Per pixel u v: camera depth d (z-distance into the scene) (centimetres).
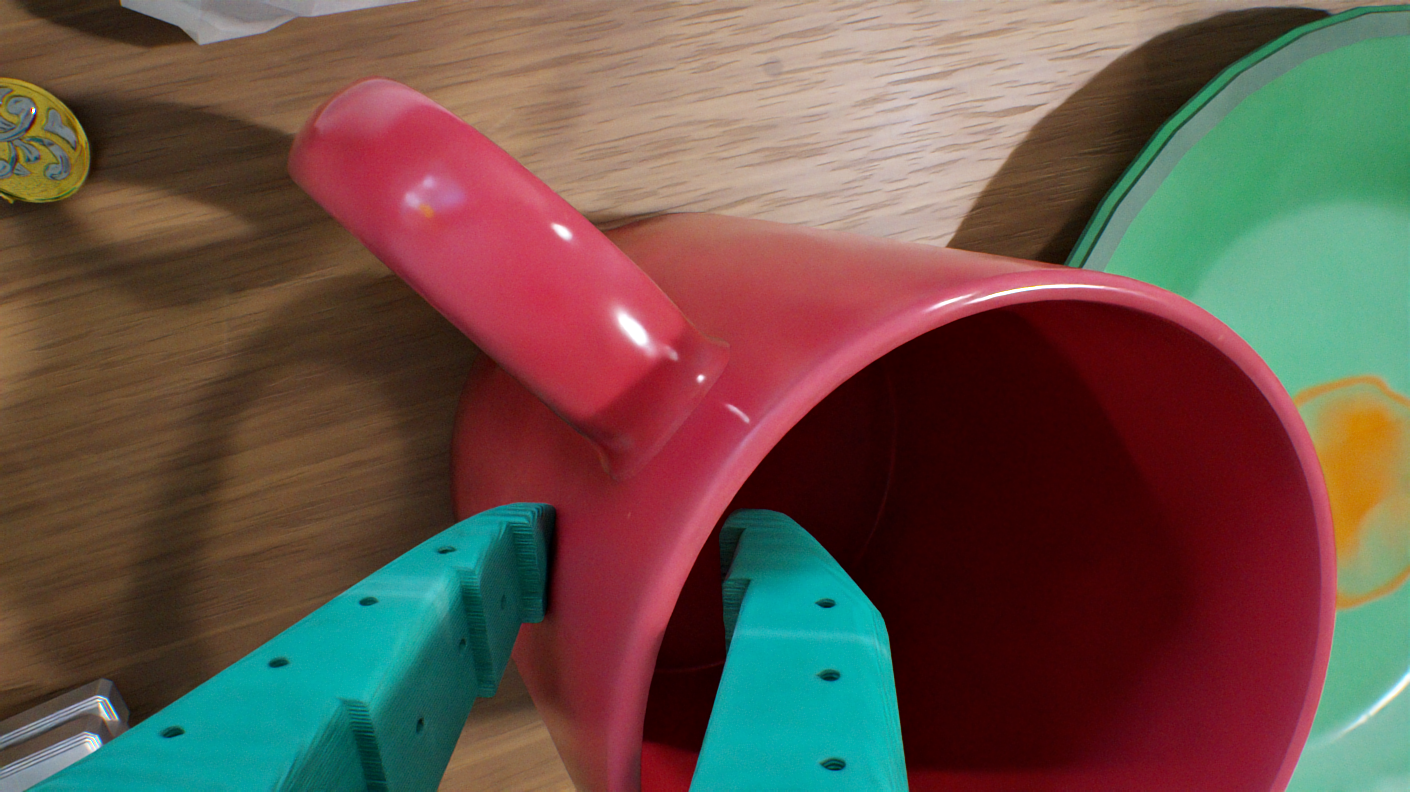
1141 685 14.4
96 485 16.4
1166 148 19.3
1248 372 11.0
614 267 9.9
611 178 18.3
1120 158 21.7
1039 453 16.5
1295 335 23.5
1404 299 24.6
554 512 11.8
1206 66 22.0
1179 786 13.3
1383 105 21.8
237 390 16.8
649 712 18.1
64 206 15.5
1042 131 21.0
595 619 10.1
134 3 13.6
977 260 10.8
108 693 16.3
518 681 19.3
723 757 7.6
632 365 10.0
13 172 14.9
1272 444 11.7
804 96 19.2
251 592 17.5
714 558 19.7
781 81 19.0
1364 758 26.3
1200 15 21.8
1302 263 23.2
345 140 10.5
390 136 10.2
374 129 10.3
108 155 15.6
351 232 10.2
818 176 19.5
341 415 17.5
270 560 17.5
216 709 8.2
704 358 10.4
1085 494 15.7
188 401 16.6
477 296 9.6
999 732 15.9
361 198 10.0
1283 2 22.5
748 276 12.4
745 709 8.1
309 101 16.5
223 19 13.8
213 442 16.9
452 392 18.0
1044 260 21.5
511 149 17.6
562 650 10.9
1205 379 11.8
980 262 10.7
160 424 16.5
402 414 17.8
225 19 13.8
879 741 7.8
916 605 19.0
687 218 17.6
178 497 16.8
